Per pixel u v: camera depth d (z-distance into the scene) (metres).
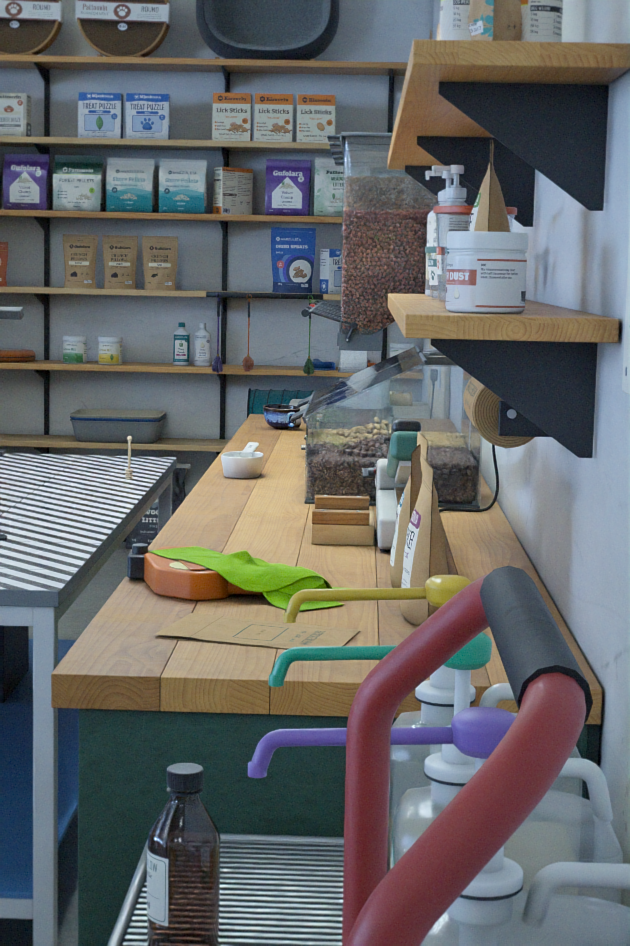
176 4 7.321
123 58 7.064
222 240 7.436
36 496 3.791
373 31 7.309
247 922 1.539
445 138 2.649
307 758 1.825
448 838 0.581
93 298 7.501
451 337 1.750
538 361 1.904
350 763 0.908
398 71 7.156
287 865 1.696
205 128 7.387
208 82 7.360
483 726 1.099
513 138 1.872
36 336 7.532
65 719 3.859
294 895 1.609
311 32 7.245
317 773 1.827
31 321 7.524
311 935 1.512
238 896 1.611
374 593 1.604
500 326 1.746
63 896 3.376
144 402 7.556
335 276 7.216
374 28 7.307
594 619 1.895
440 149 2.652
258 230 7.438
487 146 2.649
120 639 1.980
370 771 0.904
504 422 2.096
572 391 1.907
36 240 7.475
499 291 1.817
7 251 7.265
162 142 7.105
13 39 7.151
